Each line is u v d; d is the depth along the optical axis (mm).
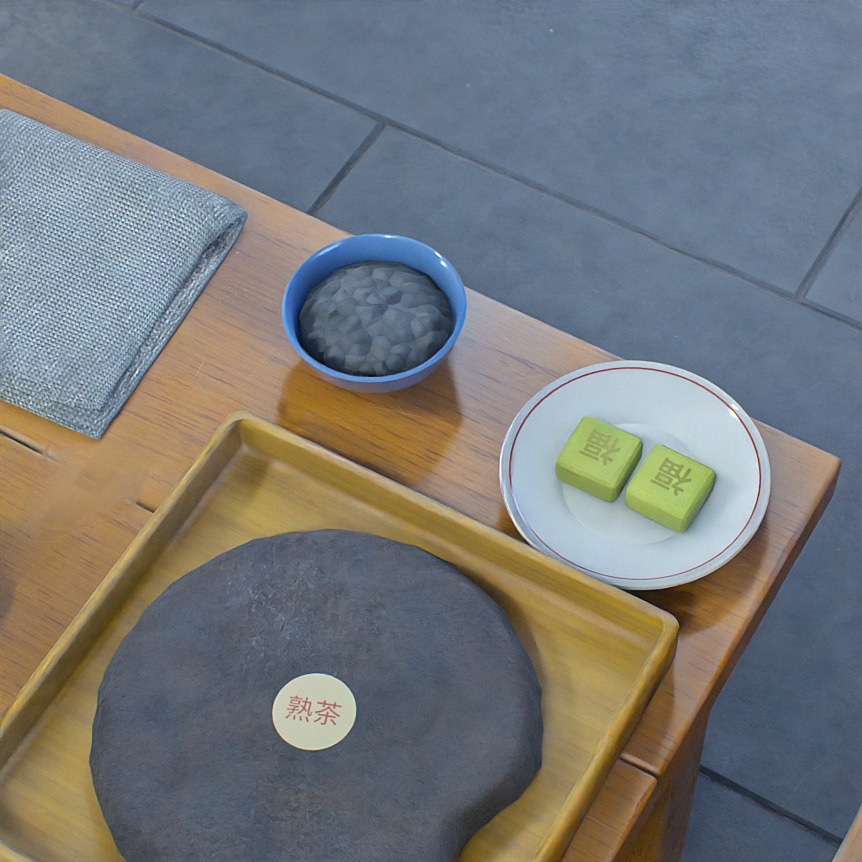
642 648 860
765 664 1547
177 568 888
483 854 812
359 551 866
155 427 937
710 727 1520
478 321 965
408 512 888
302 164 1838
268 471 915
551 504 897
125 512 911
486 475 917
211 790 806
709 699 864
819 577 1587
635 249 1772
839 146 1830
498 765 810
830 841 1472
